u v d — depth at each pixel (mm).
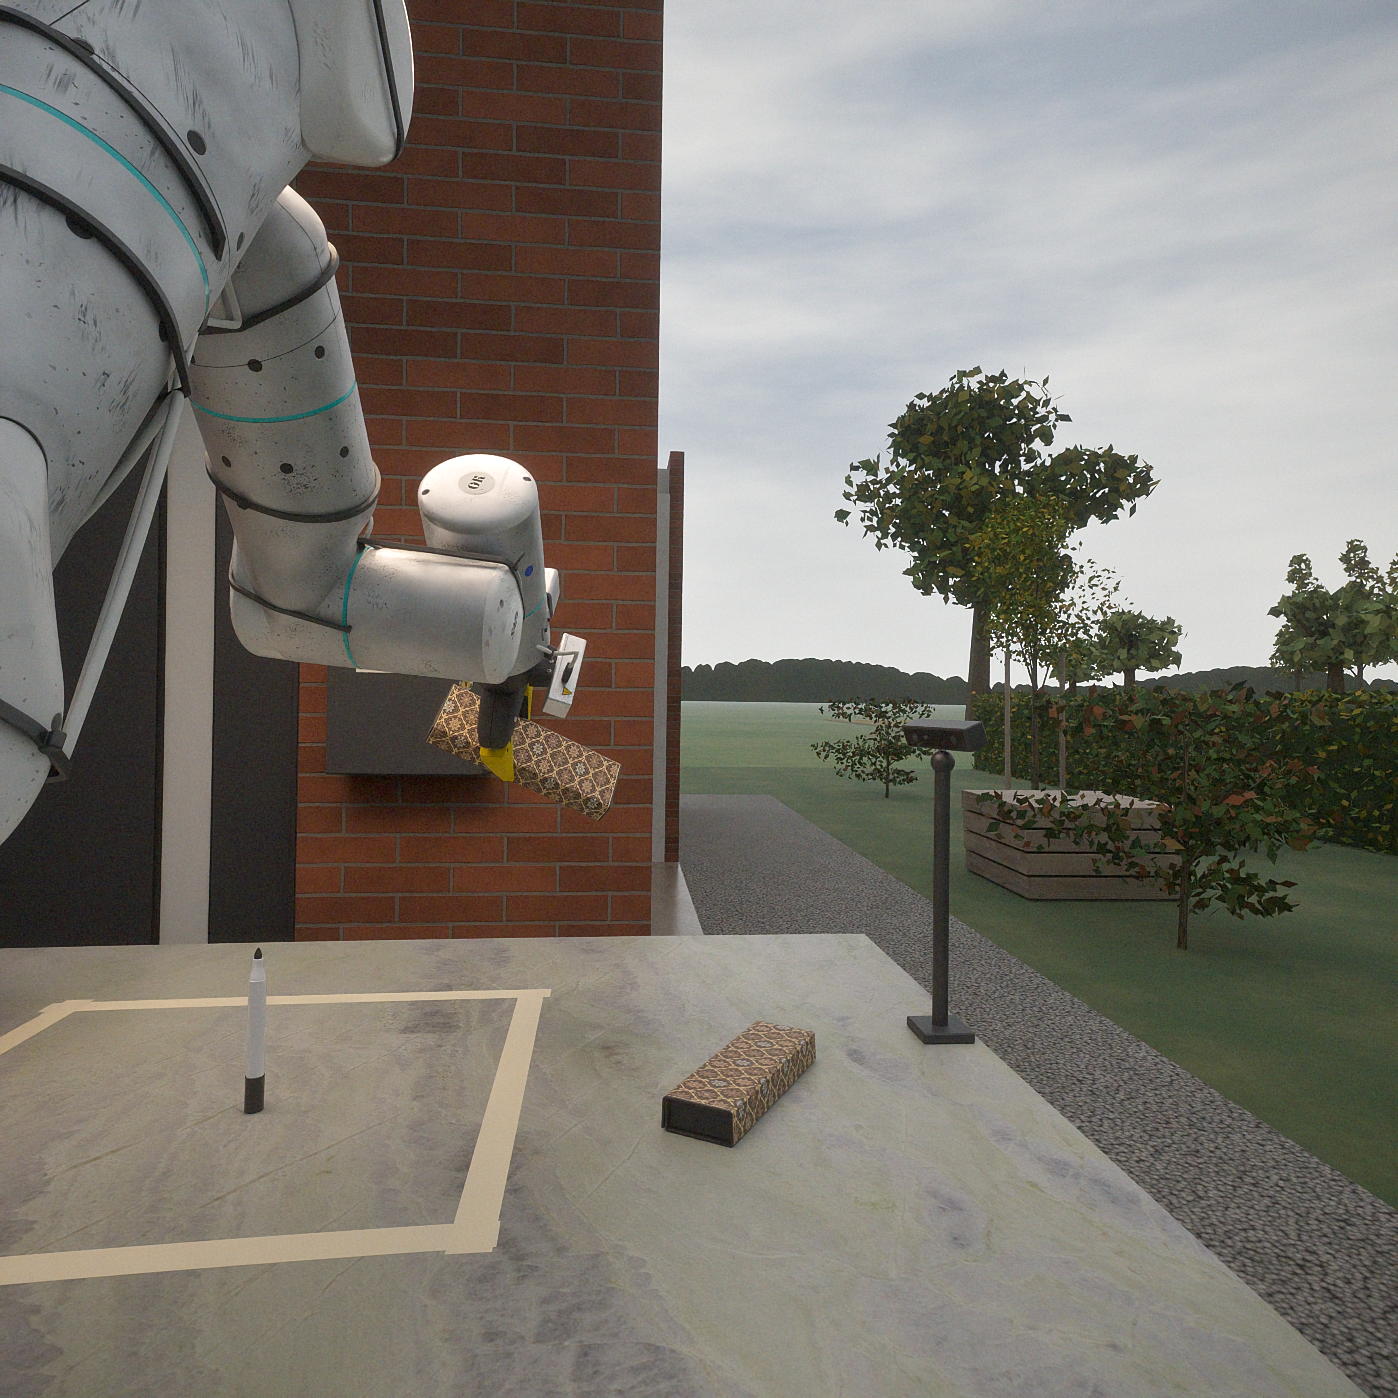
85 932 1986
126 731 1993
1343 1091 2863
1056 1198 725
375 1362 540
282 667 2020
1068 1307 597
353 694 1788
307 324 562
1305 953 4436
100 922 1988
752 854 6867
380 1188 724
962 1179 749
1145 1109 2675
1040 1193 731
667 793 6461
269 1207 697
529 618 836
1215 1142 2489
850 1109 870
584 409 1945
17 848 1975
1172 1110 2674
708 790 11655
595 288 1948
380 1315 579
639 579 1955
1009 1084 935
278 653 730
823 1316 582
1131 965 4160
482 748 930
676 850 6466
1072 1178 755
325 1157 771
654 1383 525
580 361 1945
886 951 4275
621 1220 683
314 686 1898
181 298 348
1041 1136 826
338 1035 1041
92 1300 595
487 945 1417
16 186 297
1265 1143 2493
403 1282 611
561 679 912
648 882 1955
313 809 1897
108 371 315
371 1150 783
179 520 2024
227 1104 868
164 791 2020
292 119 408
